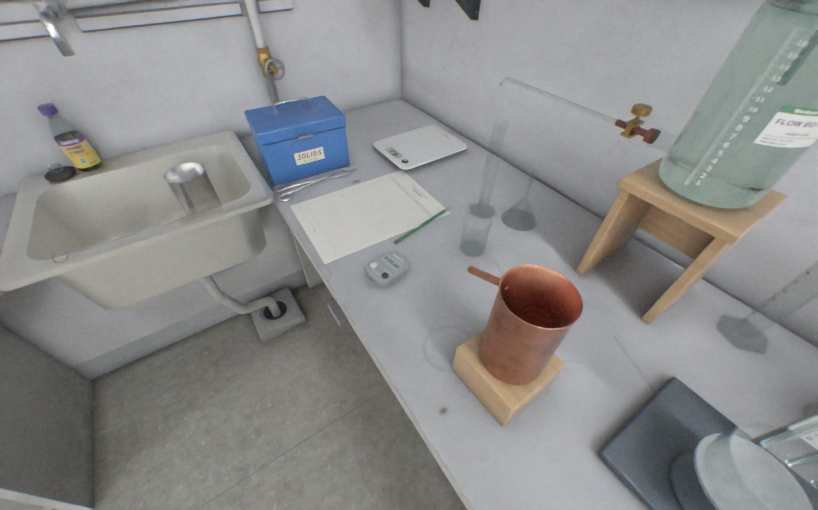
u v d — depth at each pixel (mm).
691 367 486
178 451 1052
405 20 1030
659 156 598
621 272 615
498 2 744
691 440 401
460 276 606
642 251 653
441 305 561
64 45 586
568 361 491
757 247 533
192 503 959
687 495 358
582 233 690
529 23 703
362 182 819
